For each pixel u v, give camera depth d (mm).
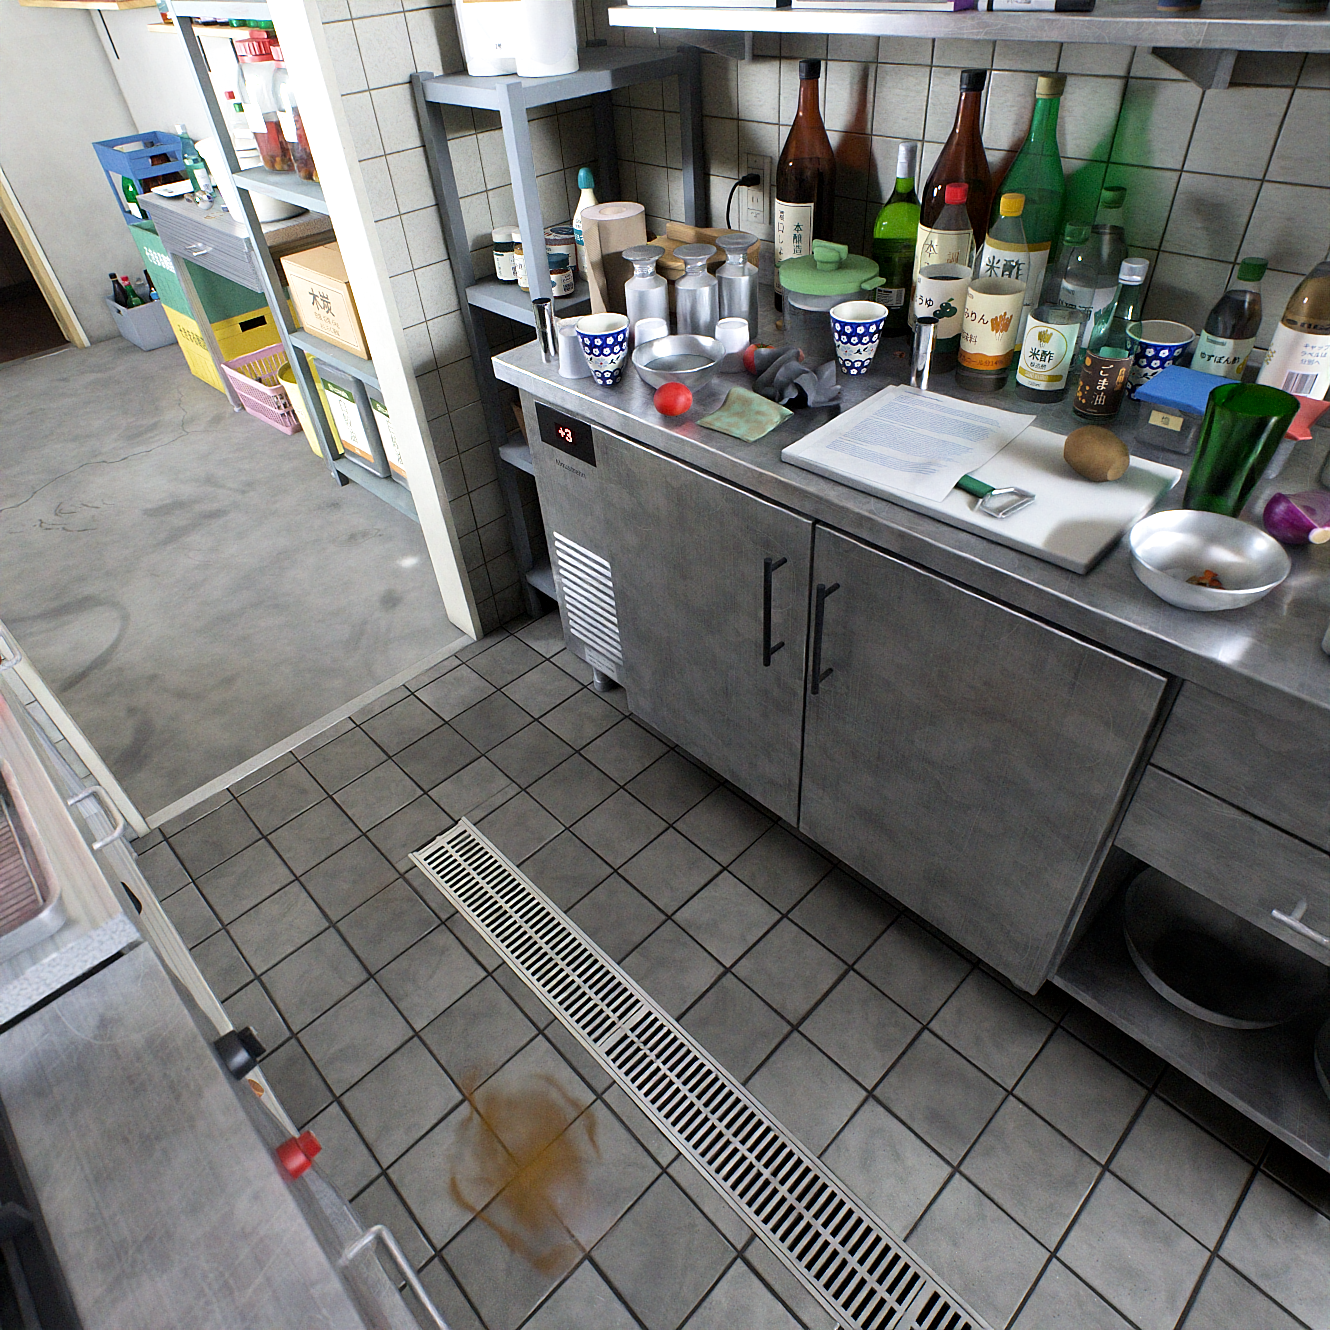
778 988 1543
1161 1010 1323
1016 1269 1211
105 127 3937
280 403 3267
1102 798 1070
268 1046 1523
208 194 2776
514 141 1474
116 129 3967
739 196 1754
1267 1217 1238
